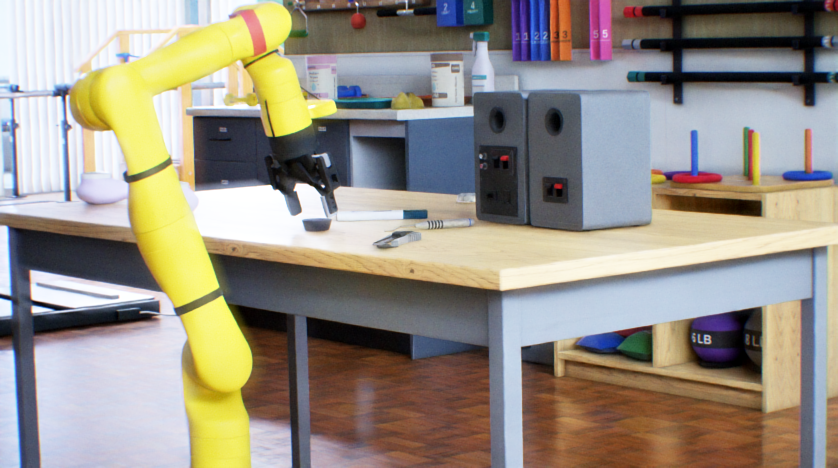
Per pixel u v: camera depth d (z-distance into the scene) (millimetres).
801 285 2829
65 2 13716
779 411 5189
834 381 5364
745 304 2746
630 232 2796
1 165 13443
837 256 5329
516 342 2441
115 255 3215
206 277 2675
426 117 6182
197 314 2671
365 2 7038
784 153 5565
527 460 4668
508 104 2938
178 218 2644
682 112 5875
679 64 5848
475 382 5772
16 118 13508
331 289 2725
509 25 6483
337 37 7267
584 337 5813
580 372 5794
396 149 6508
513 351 2439
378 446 4877
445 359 6211
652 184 5545
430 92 6787
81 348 6618
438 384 5754
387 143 6480
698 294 2676
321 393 5649
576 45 6233
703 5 5684
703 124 5811
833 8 5290
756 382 5215
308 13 7403
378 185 6468
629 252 2531
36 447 3563
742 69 5663
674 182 5389
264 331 6926
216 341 2682
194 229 2669
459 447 4840
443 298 2526
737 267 2728
